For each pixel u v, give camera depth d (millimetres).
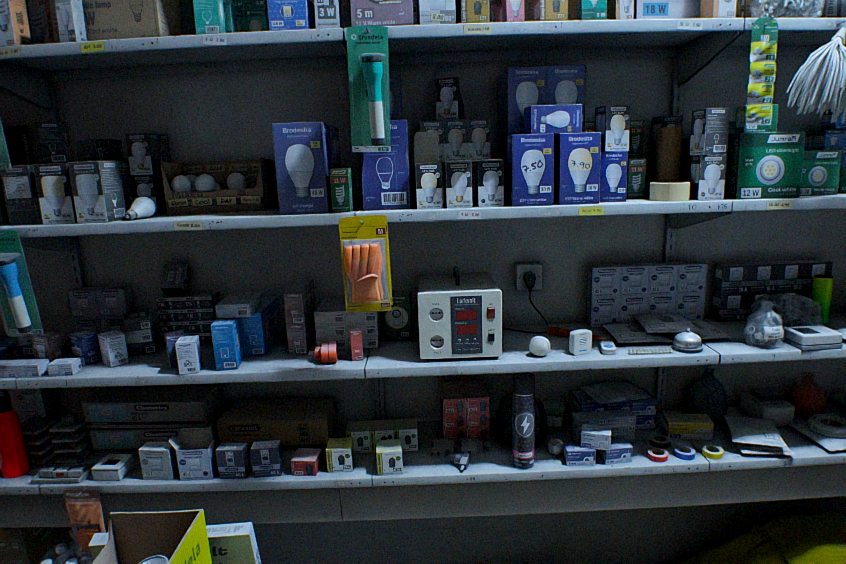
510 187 1498
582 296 1898
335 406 1908
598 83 1748
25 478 1654
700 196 1476
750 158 1452
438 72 1735
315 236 1842
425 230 1842
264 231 1836
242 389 1956
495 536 2099
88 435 1927
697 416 1787
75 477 1653
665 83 1750
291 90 1740
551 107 1425
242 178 1721
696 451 1689
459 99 1624
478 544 2106
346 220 1350
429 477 1619
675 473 1648
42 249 1839
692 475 1650
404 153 1478
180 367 1534
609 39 1579
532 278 1813
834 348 1550
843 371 1973
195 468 1620
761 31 1345
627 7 1368
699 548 2126
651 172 1774
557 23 1354
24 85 1598
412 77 1737
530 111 1426
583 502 1664
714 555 1970
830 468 1653
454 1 1366
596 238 1855
